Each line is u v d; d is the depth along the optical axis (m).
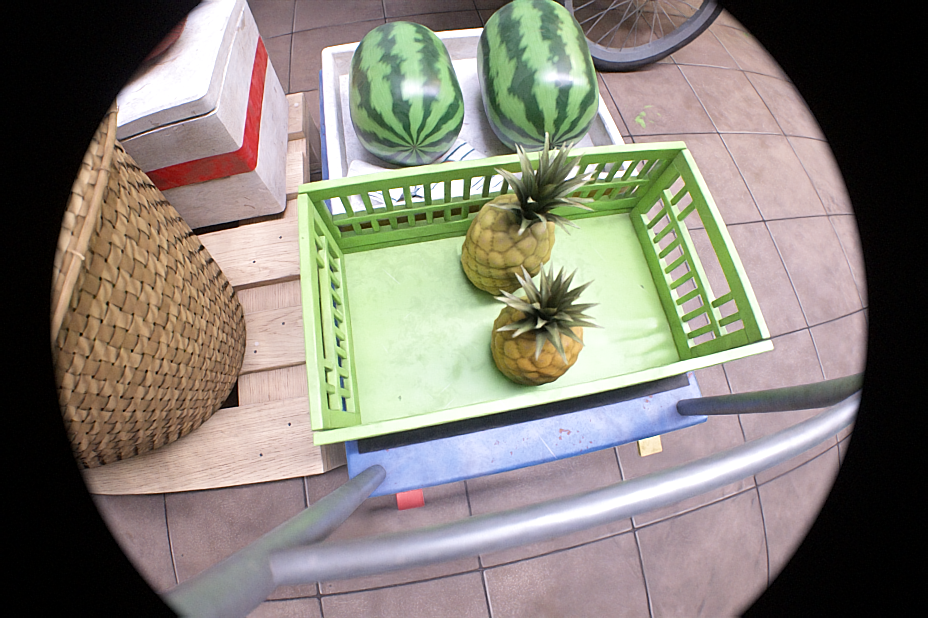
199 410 0.451
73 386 0.228
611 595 0.596
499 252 0.413
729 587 0.595
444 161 0.579
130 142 0.406
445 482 0.472
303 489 0.636
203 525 0.605
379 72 0.443
